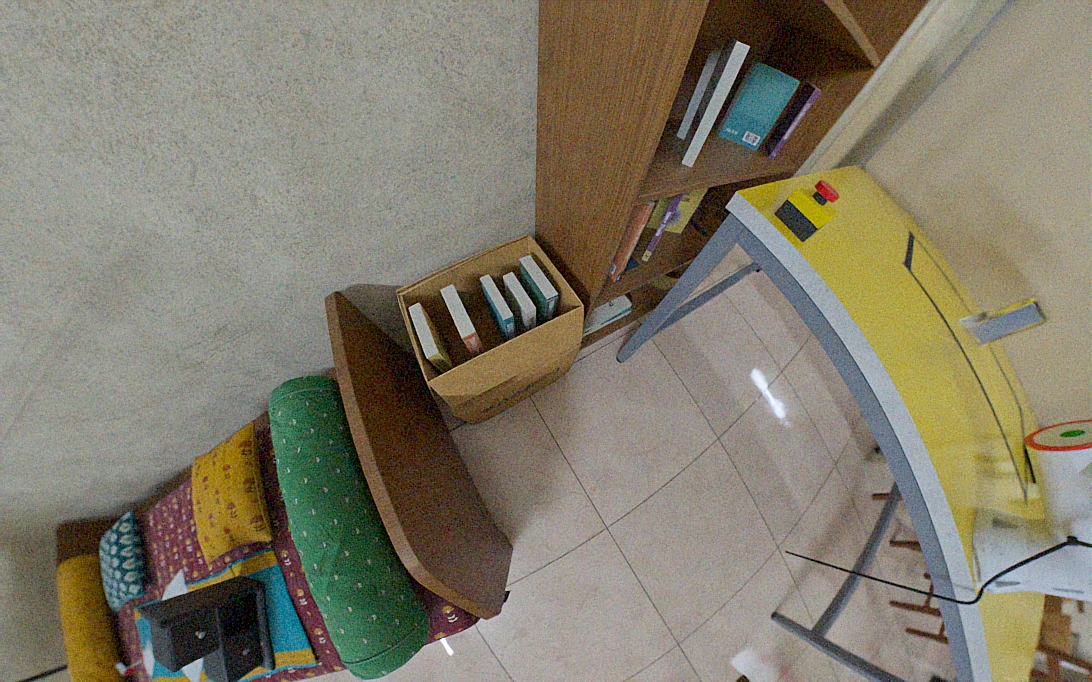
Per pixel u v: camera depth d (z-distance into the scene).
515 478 0.849
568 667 0.605
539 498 0.826
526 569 0.740
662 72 0.165
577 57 0.224
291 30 0.119
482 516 0.676
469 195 0.478
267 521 0.369
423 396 0.768
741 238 0.341
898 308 0.241
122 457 0.302
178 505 0.378
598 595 0.705
